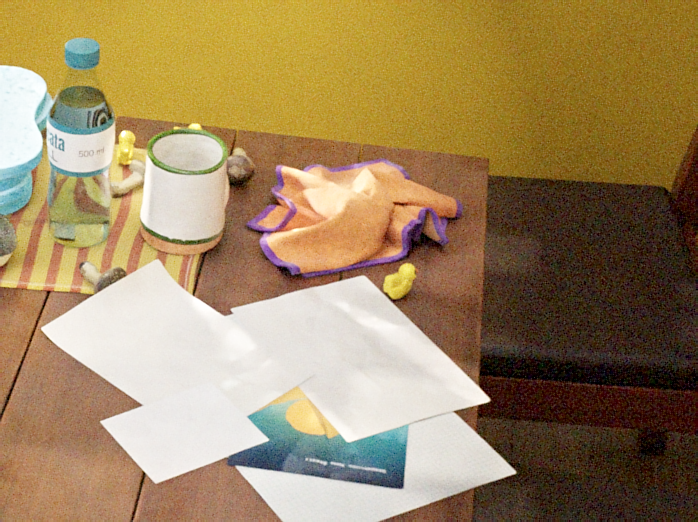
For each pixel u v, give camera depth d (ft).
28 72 6.577
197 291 5.803
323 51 8.615
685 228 8.134
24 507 4.965
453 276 5.870
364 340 5.571
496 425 9.109
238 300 5.762
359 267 5.907
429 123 8.693
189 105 8.938
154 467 5.098
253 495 5.004
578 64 8.357
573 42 8.304
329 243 5.924
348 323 5.645
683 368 7.098
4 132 6.217
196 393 5.363
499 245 7.762
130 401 5.344
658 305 7.400
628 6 8.152
